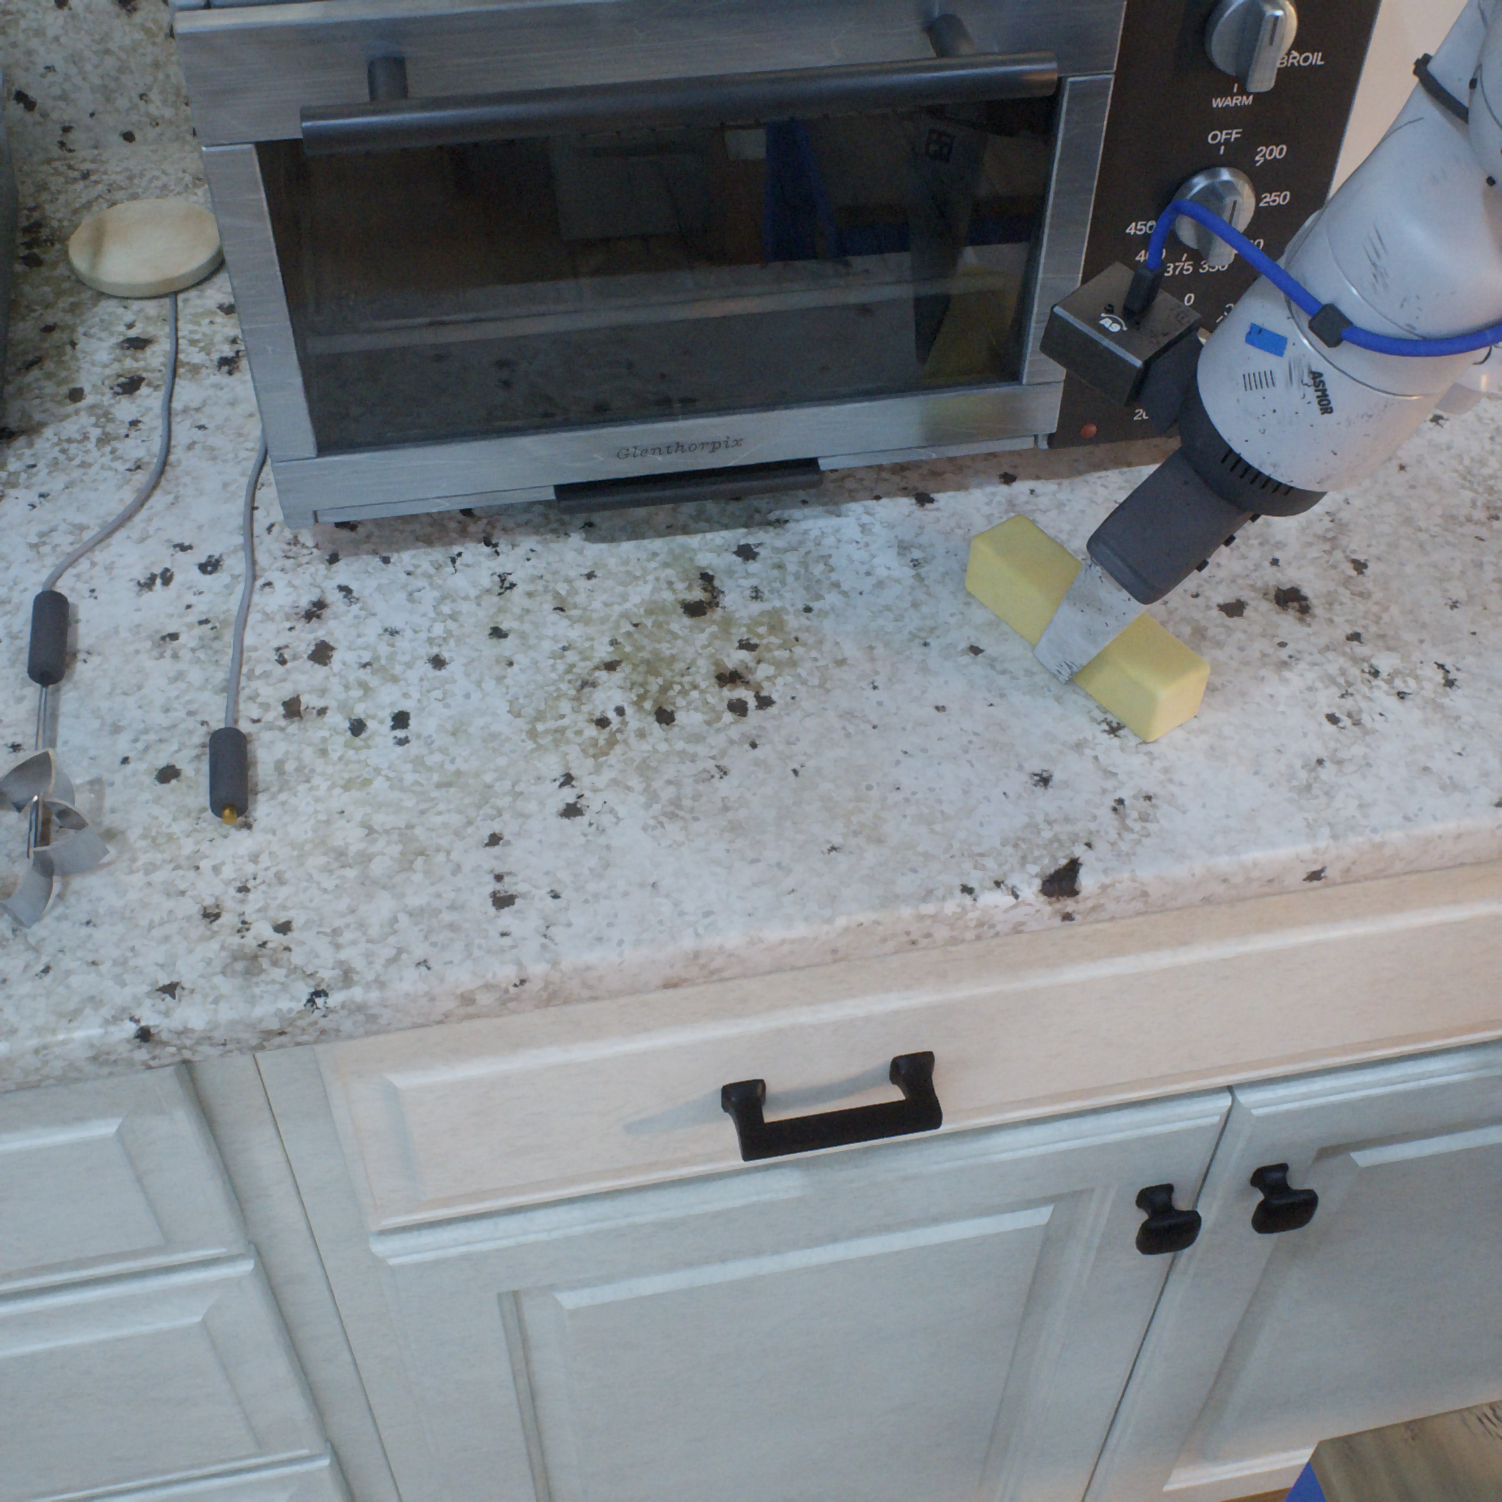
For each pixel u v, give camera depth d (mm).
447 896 724
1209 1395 1226
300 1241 879
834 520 875
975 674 808
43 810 750
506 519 873
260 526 868
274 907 719
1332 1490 670
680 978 723
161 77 1066
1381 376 598
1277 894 801
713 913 720
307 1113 803
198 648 813
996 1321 1052
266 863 734
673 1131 832
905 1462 1181
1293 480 644
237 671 800
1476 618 836
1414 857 762
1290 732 787
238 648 809
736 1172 896
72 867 719
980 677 807
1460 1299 1163
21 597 834
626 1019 772
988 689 802
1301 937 820
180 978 696
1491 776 772
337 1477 1050
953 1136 910
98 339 964
